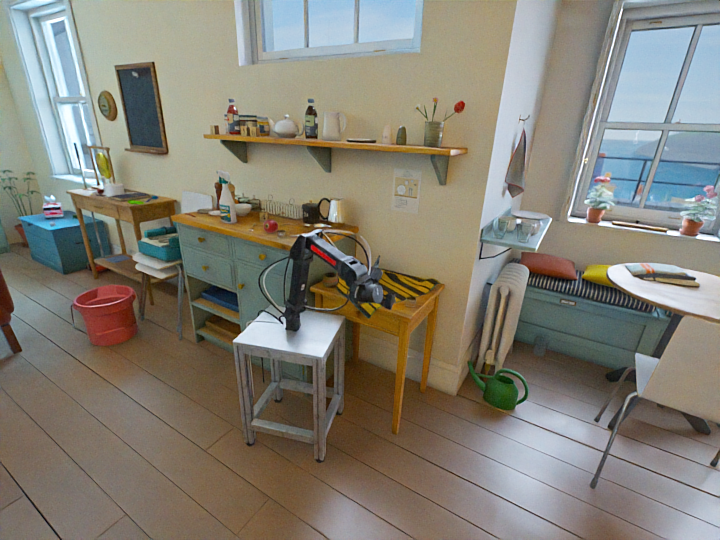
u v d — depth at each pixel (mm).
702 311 1433
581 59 2241
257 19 2061
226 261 1939
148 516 1326
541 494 1462
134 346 2317
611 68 2305
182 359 2207
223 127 2319
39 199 4212
